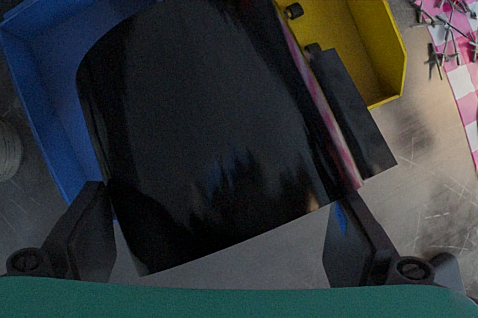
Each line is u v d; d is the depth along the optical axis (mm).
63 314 52
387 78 362
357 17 369
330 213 133
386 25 322
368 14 344
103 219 120
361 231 106
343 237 117
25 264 85
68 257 93
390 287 63
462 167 406
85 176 358
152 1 360
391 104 392
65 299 56
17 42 312
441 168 402
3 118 349
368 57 384
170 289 61
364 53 384
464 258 413
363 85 385
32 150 357
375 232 103
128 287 61
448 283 381
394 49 326
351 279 106
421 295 61
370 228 105
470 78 401
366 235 103
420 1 390
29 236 360
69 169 324
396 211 399
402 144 396
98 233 114
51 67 352
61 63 353
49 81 353
